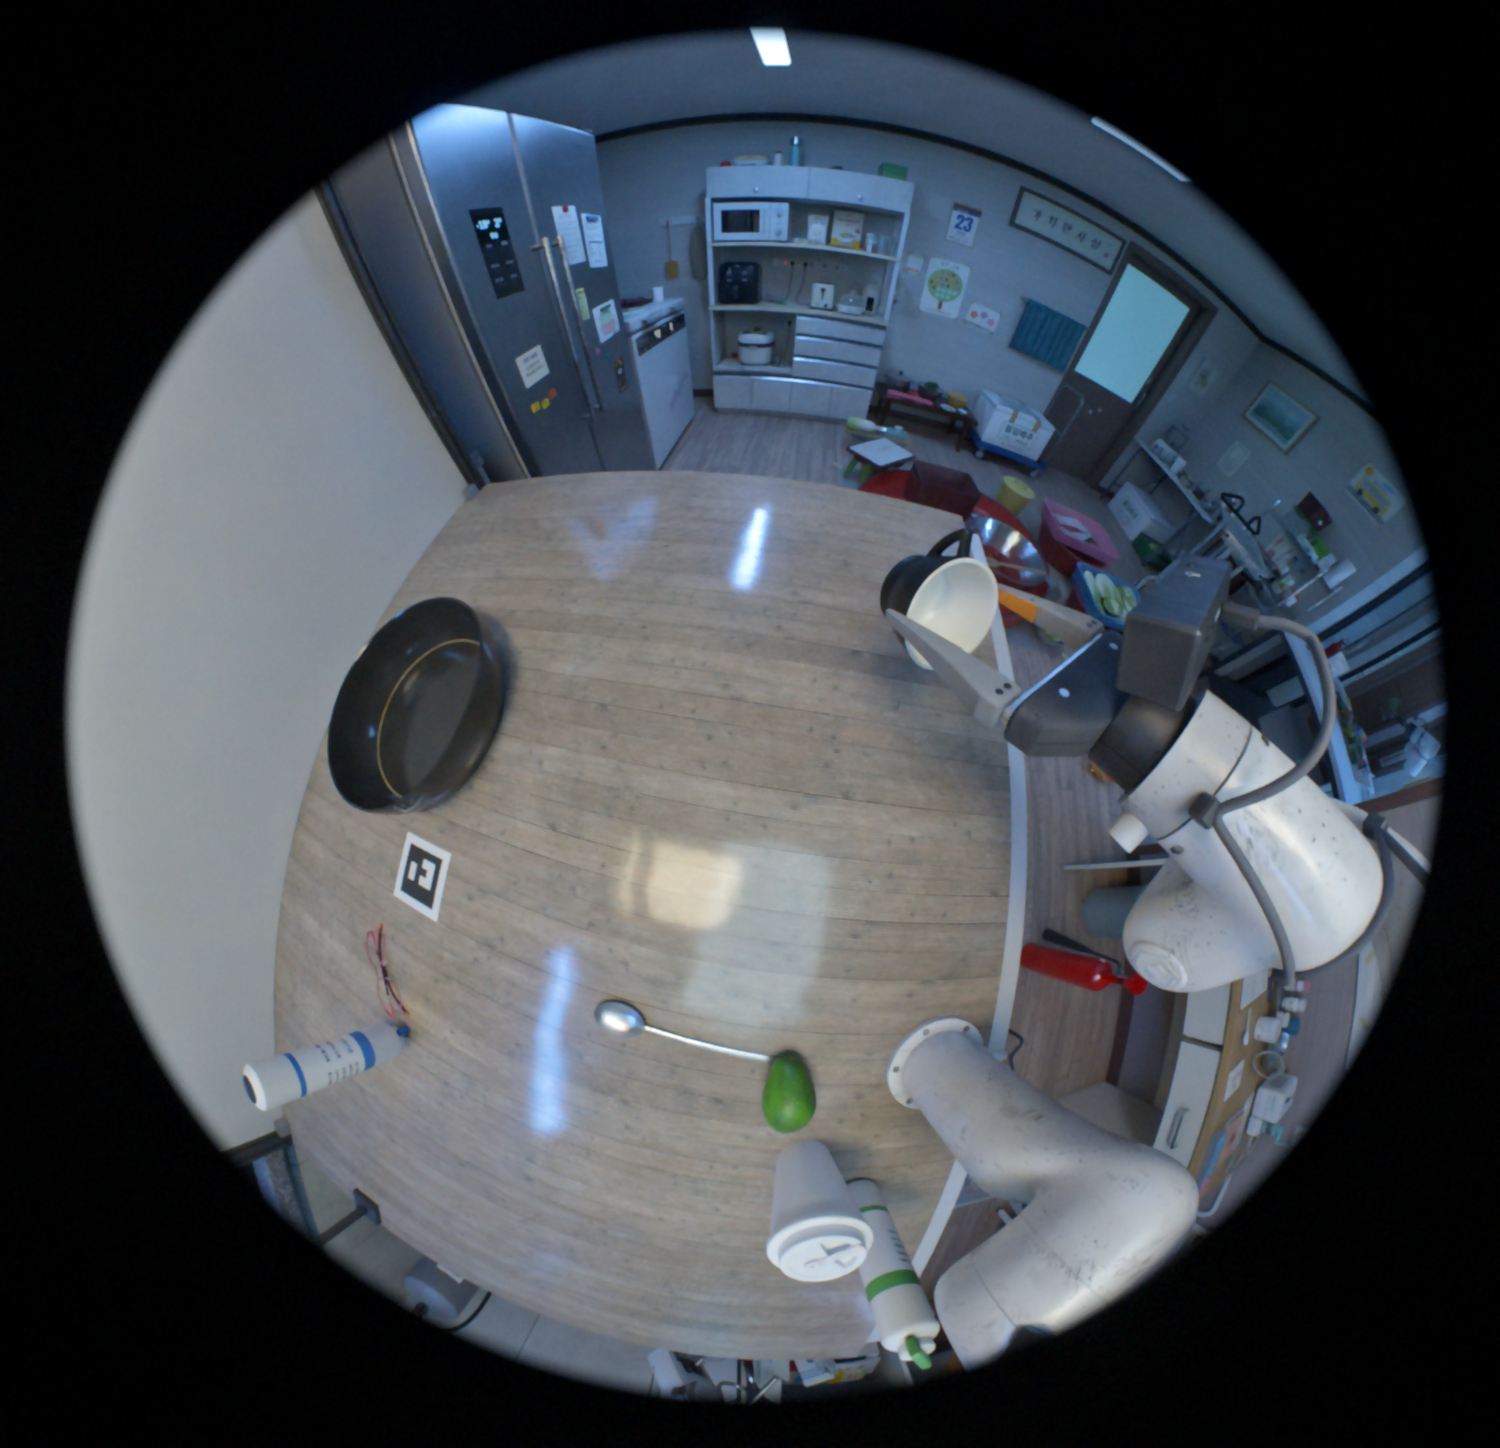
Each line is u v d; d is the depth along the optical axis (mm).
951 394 1991
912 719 434
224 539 152
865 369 1760
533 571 526
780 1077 249
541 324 595
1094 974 621
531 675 449
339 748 328
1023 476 2163
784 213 869
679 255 1292
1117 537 1989
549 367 717
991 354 1615
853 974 321
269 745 287
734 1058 283
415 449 446
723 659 461
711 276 1271
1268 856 50
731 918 345
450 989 284
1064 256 720
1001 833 378
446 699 428
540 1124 226
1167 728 98
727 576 516
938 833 380
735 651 466
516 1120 223
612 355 980
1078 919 989
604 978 313
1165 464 1455
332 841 335
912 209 815
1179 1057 318
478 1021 273
